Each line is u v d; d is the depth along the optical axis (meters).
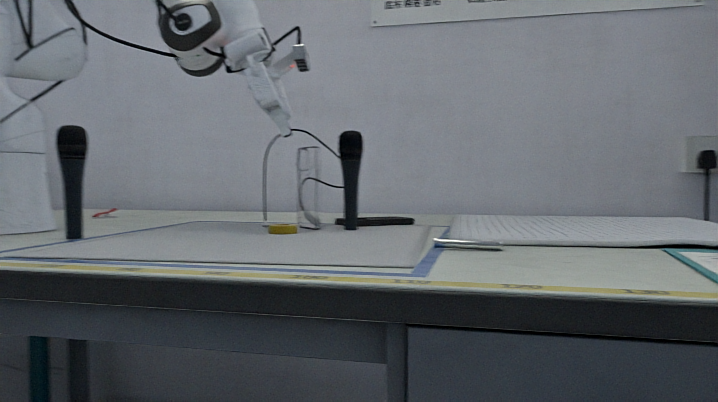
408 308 0.493
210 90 1.595
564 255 0.686
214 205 1.609
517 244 0.782
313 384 1.562
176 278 0.550
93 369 1.730
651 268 0.589
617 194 1.356
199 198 1.619
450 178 1.448
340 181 1.517
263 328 0.565
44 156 1.008
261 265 0.610
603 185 1.362
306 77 1.527
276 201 1.563
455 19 1.423
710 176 1.307
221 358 1.625
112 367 1.714
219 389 1.631
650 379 0.454
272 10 1.541
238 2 0.981
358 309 0.504
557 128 1.381
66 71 1.021
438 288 0.491
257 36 0.932
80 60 1.028
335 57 1.505
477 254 0.695
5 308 0.639
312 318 0.552
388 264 0.604
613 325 0.454
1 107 0.939
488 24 1.408
